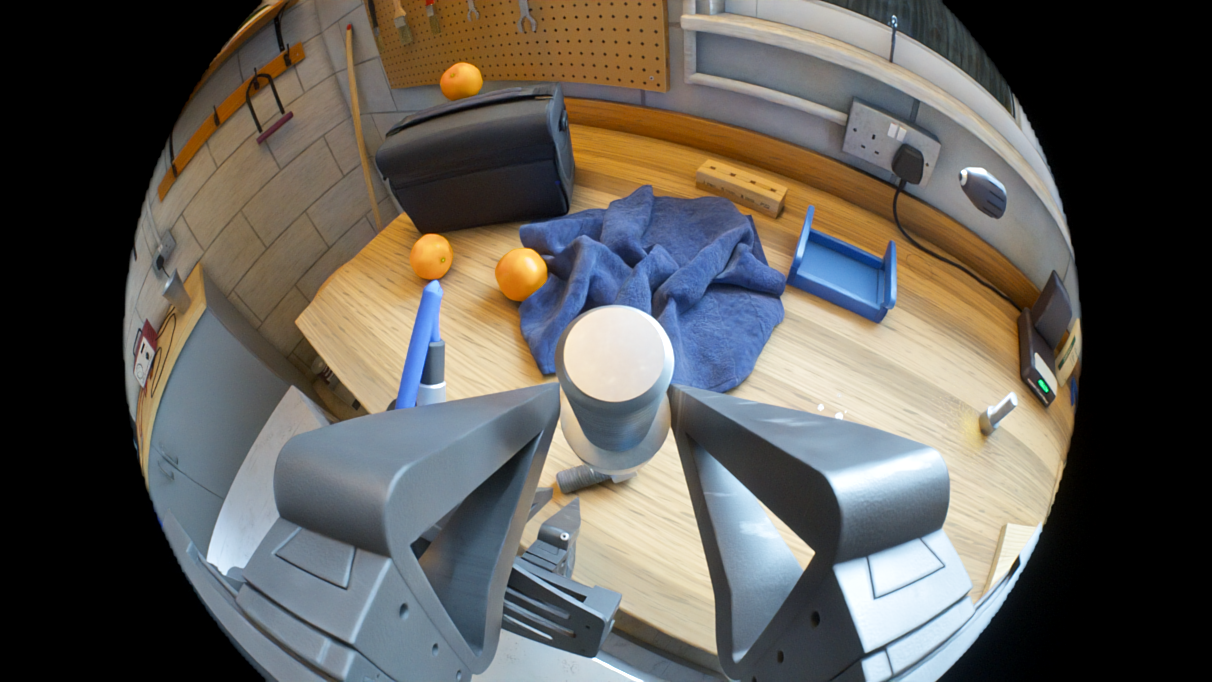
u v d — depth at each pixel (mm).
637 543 289
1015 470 231
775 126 508
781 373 361
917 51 282
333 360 429
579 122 700
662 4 415
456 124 397
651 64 516
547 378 386
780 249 457
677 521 296
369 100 1014
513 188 471
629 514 304
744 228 424
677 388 99
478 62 674
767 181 493
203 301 623
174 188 513
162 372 491
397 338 436
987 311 365
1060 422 212
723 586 60
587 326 65
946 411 304
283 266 1181
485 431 58
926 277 411
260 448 364
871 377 344
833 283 410
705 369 368
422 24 627
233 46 334
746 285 405
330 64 922
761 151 543
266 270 1110
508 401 76
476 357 408
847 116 417
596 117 669
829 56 337
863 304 374
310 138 1041
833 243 434
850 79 368
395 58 761
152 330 553
